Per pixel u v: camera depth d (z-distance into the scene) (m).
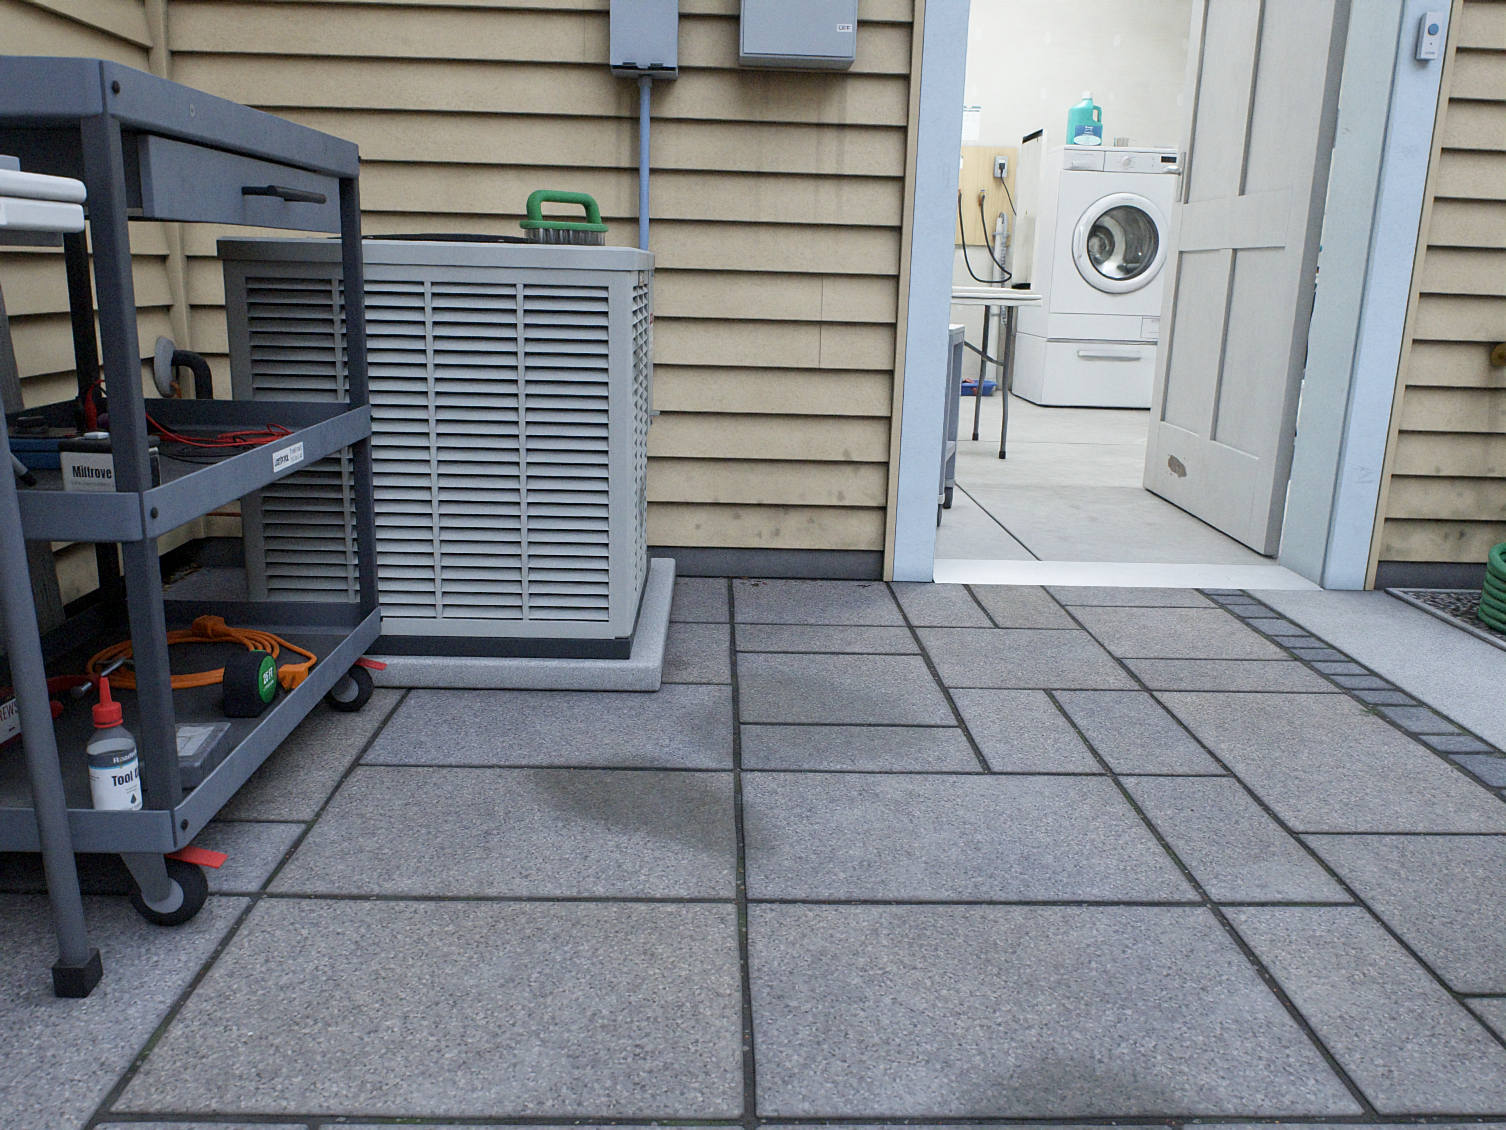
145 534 1.069
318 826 1.443
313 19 2.369
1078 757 1.719
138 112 1.028
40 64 0.966
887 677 2.039
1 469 0.956
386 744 1.694
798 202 2.482
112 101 0.986
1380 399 2.607
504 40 2.387
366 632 1.751
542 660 1.919
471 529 1.882
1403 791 1.634
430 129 2.427
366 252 1.763
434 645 1.917
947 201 2.476
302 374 1.821
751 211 2.480
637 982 1.149
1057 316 6.186
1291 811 1.562
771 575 2.679
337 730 1.739
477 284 1.790
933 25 2.391
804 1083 1.012
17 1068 0.996
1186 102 3.638
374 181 2.447
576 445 1.849
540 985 1.139
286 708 1.425
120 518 1.059
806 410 2.583
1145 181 6.034
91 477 1.143
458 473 1.850
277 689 1.538
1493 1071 1.047
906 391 2.569
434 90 2.405
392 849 1.393
